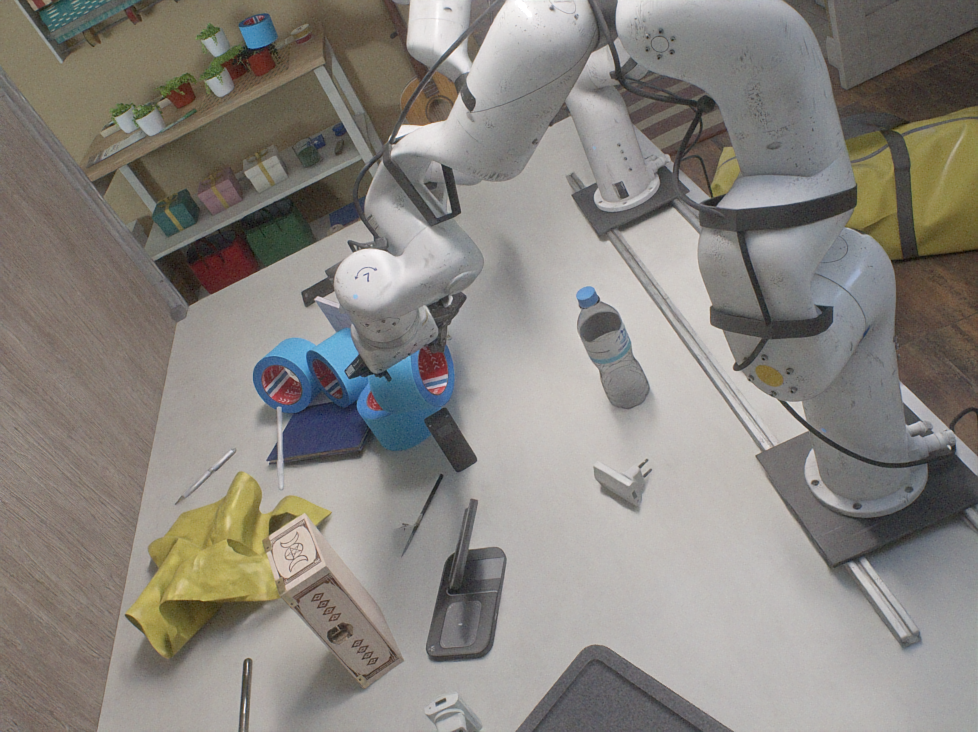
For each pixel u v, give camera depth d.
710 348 1.216
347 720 0.996
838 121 0.662
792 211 0.633
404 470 1.288
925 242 2.212
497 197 1.832
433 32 1.122
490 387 1.353
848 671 0.808
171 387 1.790
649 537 1.016
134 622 1.165
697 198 1.522
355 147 3.178
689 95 3.544
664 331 1.284
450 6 1.122
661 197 1.516
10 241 1.491
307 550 0.939
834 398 0.806
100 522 1.370
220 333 1.885
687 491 1.044
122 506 1.451
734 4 0.577
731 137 0.683
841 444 0.847
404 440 1.311
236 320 1.901
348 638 0.970
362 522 1.240
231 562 1.138
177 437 1.628
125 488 1.486
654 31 0.595
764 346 0.703
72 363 1.505
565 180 1.765
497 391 1.339
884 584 0.835
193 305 2.057
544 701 0.899
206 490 1.459
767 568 0.923
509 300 1.516
